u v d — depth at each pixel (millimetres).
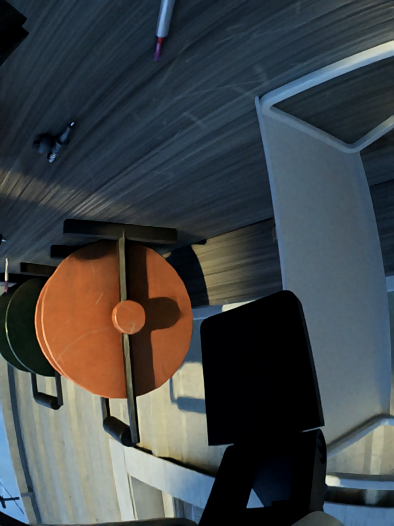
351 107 193
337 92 178
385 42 126
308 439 74
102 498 830
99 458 833
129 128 215
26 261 562
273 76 168
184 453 584
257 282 435
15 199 303
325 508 342
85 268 392
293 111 203
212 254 498
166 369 419
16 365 613
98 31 125
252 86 178
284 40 137
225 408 86
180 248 552
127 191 320
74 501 991
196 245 524
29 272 573
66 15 110
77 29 121
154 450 626
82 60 143
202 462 552
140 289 424
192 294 522
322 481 67
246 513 61
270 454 74
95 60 145
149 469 627
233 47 144
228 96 187
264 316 92
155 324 424
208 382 92
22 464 1518
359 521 300
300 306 92
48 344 350
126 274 401
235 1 113
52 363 431
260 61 155
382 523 274
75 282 382
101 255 405
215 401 88
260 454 75
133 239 416
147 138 230
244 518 59
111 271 408
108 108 190
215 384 91
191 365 595
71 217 374
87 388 362
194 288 520
